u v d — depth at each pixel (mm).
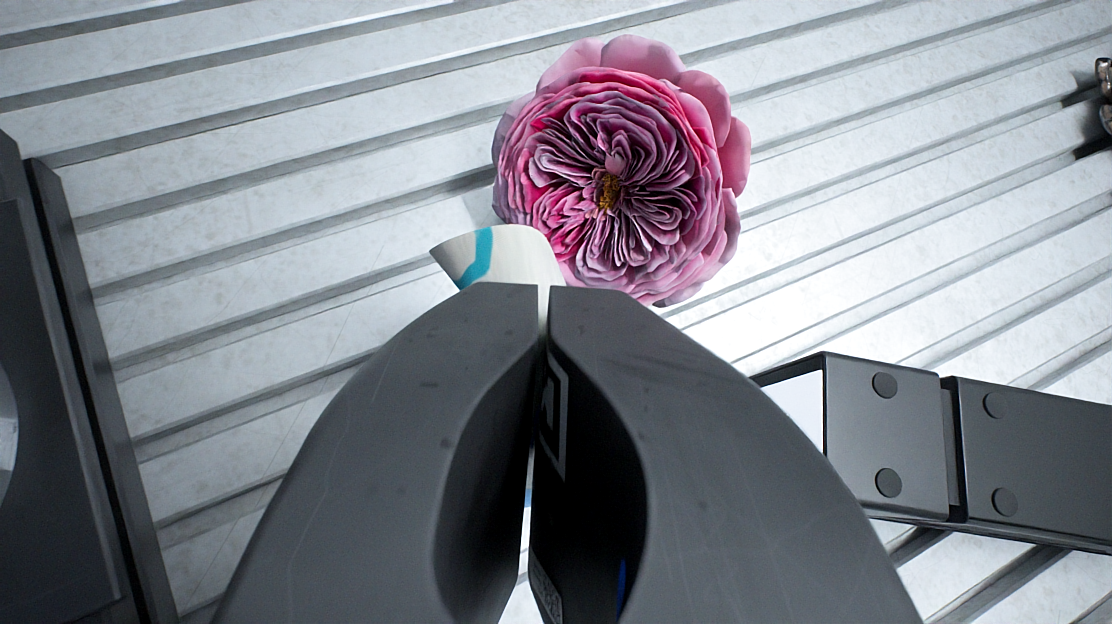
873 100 321
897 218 299
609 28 315
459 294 102
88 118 242
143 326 221
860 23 337
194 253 233
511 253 126
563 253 235
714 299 280
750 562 53
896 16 344
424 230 252
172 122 249
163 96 251
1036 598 248
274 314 238
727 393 76
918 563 244
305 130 257
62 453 164
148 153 242
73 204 230
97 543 159
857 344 272
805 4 335
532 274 125
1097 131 344
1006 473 187
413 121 268
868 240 306
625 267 228
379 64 274
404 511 55
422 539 53
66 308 203
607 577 79
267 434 217
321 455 60
